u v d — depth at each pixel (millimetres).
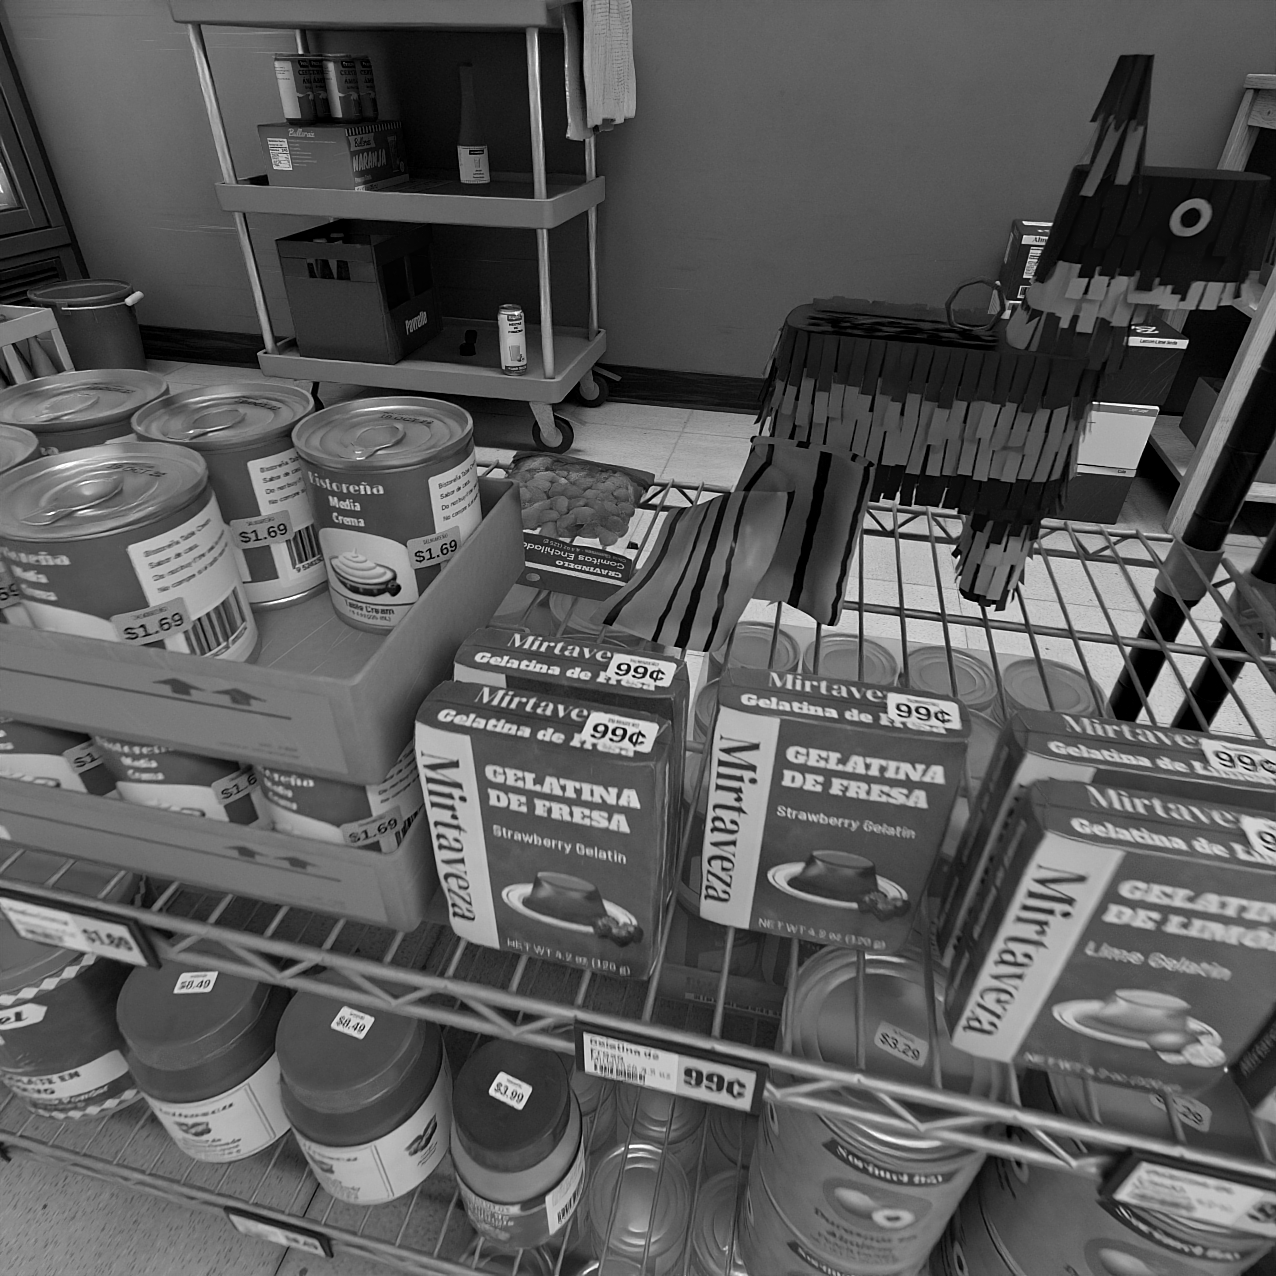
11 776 329
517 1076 467
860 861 285
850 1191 356
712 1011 804
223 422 328
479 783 259
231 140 2057
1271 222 1687
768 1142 409
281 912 324
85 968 496
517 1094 458
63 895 333
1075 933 237
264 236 2179
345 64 1672
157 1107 491
